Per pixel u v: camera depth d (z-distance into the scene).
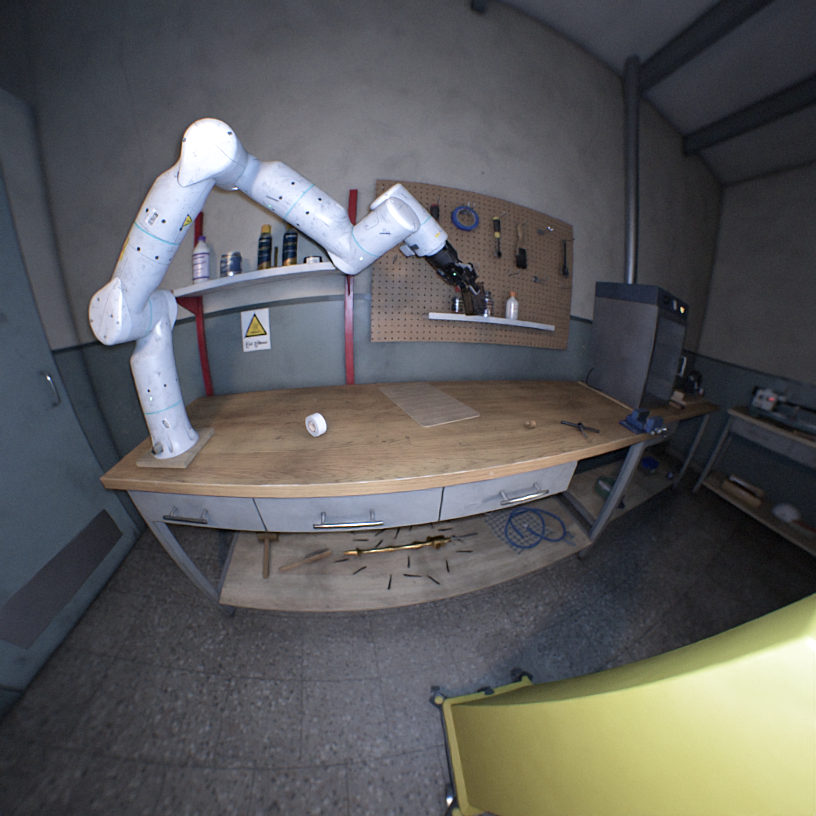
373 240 0.464
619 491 0.901
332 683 0.581
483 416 0.803
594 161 0.782
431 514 0.603
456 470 0.544
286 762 0.313
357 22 0.372
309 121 0.563
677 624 0.577
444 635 0.810
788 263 0.662
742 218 0.851
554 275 1.026
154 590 0.705
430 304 0.993
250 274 0.653
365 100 0.559
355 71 0.484
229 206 0.651
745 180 0.725
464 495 0.600
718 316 1.290
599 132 0.701
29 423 0.410
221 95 0.415
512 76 0.551
